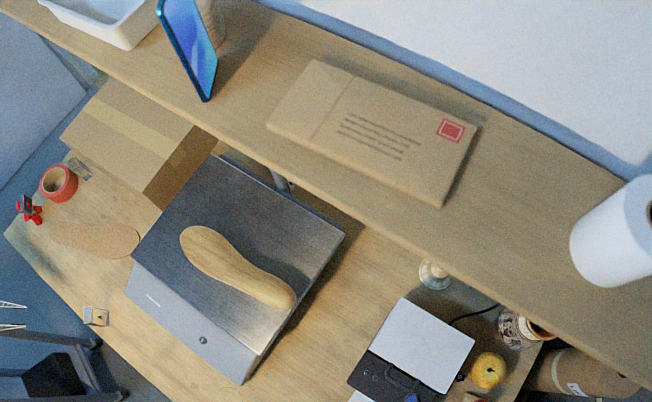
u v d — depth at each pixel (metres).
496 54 0.465
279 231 0.875
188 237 0.825
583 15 0.351
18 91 1.900
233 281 0.787
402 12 0.498
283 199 0.903
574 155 0.451
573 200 0.429
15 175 2.143
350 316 0.899
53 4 0.536
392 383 0.770
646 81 0.360
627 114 0.409
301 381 0.850
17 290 1.866
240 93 0.511
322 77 0.496
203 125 0.498
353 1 0.530
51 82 2.056
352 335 0.882
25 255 0.999
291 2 0.604
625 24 0.328
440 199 0.426
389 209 0.439
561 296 0.390
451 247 0.418
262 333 0.794
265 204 0.901
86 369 1.510
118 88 1.025
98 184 1.069
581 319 0.379
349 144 0.457
